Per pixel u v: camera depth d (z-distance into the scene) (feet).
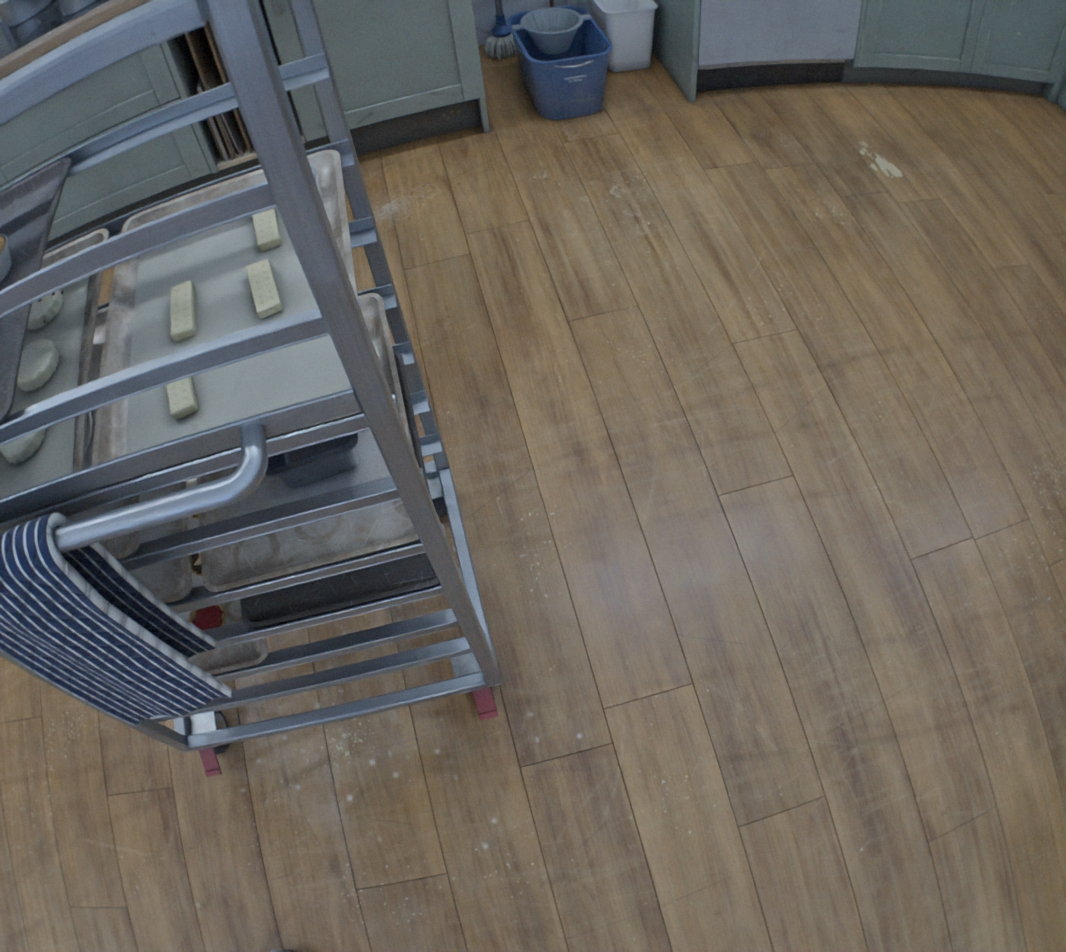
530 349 6.326
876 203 6.915
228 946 4.355
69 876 4.558
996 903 4.023
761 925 4.242
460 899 4.483
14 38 5.122
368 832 4.714
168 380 1.945
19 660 2.361
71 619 2.200
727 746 4.804
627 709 4.974
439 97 7.094
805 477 5.625
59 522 2.003
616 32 7.579
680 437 5.855
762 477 5.653
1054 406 5.740
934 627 5.015
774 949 4.154
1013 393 5.827
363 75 6.664
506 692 5.087
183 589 3.118
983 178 7.112
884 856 4.343
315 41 2.504
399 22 6.240
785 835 4.499
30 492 2.024
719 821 4.588
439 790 4.818
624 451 5.835
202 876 4.593
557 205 7.087
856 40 7.170
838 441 5.741
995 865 4.162
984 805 4.384
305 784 4.879
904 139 7.410
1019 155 7.349
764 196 7.001
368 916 4.453
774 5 6.689
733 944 4.204
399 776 4.875
